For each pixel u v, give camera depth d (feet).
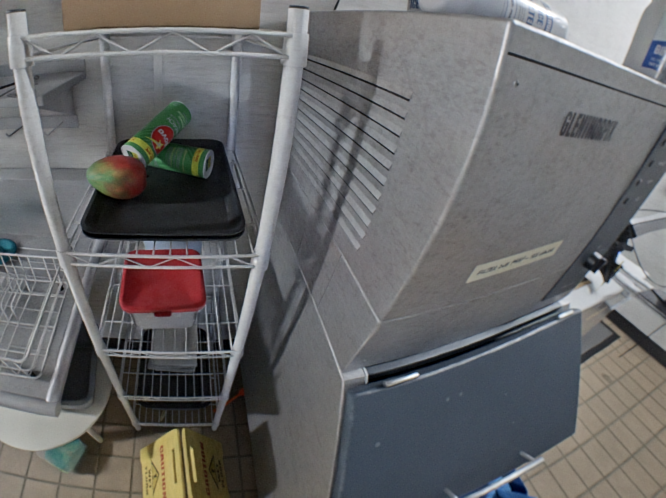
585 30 2.126
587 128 0.647
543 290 1.222
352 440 1.098
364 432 1.108
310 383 1.654
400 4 2.236
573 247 1.023
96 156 2.919
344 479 1.037
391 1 2.229
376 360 1.290
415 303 1.031
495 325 1.342
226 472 2.837
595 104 0.599
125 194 1.790
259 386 2.855
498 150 0.683
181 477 1.698
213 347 4.679
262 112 2.747
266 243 1.520
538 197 0.794
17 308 2.311
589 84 0.565
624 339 2.955
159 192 2.026
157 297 2.131
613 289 1.890
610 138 0.670
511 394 1.116
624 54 2.207
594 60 0.524
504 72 0.567
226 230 1.668
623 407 2.019
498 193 0.766
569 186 0.781
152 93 2.639
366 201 1.282
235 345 2.072
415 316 1.091
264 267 1.600
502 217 0.825
